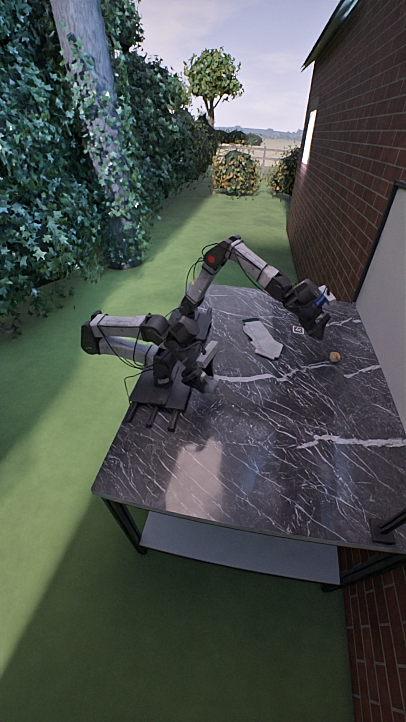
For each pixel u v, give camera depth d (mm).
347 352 1187
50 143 2266
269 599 1140
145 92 4597
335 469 783
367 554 1025
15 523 1351
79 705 857
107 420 1885
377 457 808
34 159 1957
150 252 4156
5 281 1864
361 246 1552
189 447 842
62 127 2551
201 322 1288
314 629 1047
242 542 1132
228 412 943
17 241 1948
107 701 871
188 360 848
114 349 917
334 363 1132
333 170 2248
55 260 2108
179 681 925
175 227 5136
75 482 1547
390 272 1118
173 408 923
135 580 1194
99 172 2844
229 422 913
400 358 973
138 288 3286
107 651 988
